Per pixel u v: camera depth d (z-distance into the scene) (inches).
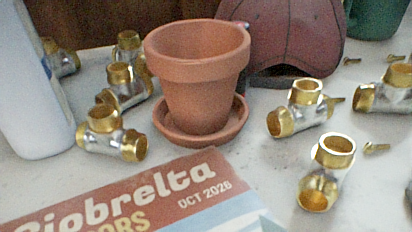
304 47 12.34
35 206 9.69
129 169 10.66
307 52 12.52
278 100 13.19
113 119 9.76
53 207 9.24
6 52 8.36
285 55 12.57
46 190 10.14
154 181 9.82
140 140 10.81
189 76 8.90
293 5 11.99
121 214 8.98
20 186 10.30
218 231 8.47
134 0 30.80
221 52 11.03
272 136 11.58
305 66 13.02
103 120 9.54
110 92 11.93
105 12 30.87
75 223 8.82
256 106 12.94
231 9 13.29
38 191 10.12
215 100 10.07
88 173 10.60
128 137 10.09
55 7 29.44
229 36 10.51
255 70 13.39
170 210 9.02
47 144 10.71
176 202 9.21
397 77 10.83
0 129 10.19
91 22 31.17
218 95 9.95
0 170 10.87
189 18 30.36
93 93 14.15
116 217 8.91
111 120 9.67
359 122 11.98
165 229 8.58
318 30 12.33
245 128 11.96
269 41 12.28
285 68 15.07
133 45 13.88
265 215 8.77
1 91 8.95
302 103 10.44
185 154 11.07
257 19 12.39
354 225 8.78
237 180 9.71
